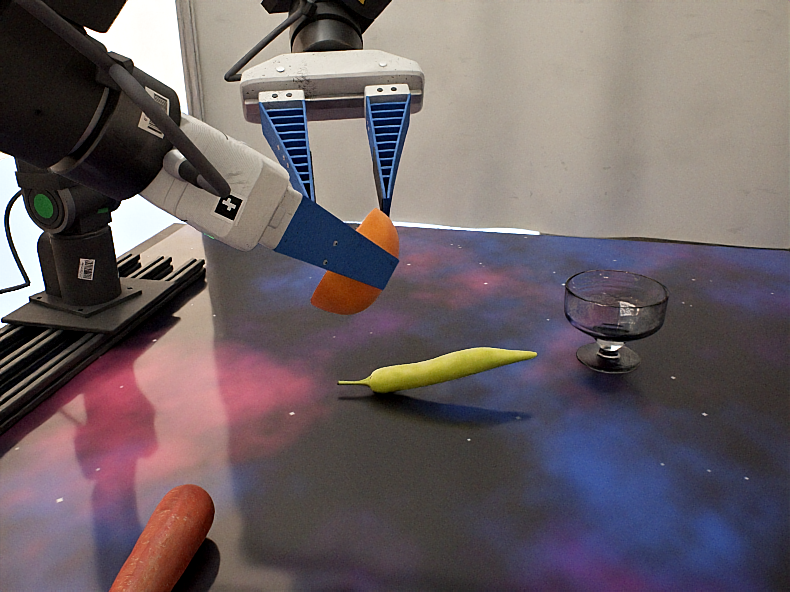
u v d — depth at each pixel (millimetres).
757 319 856
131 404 693
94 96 289
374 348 794
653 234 1122
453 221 1175
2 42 263
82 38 256
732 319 856
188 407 687
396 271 1002
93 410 684
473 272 997
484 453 618
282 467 602
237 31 1140
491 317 865
